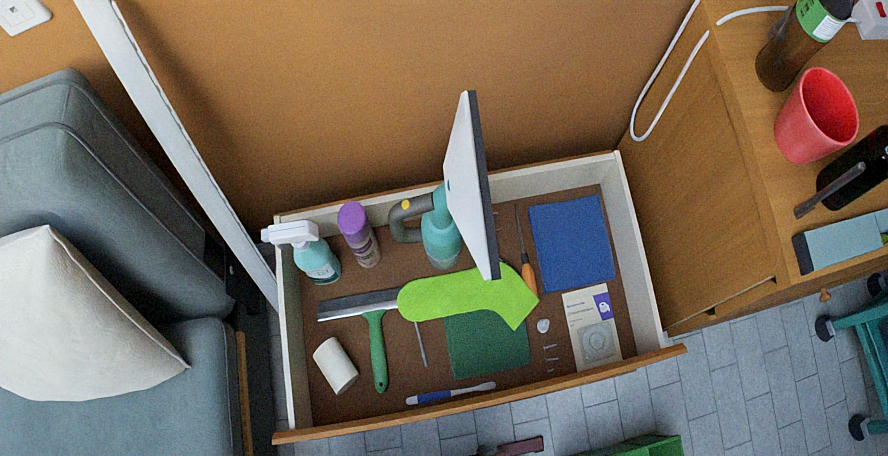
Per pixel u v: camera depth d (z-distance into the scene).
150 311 0.957
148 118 0.660
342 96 0.893
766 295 0.694
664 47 0.922
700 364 1.326
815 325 1.342
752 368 1.321
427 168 1.218
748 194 0.699
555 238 1.092
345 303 1.050
